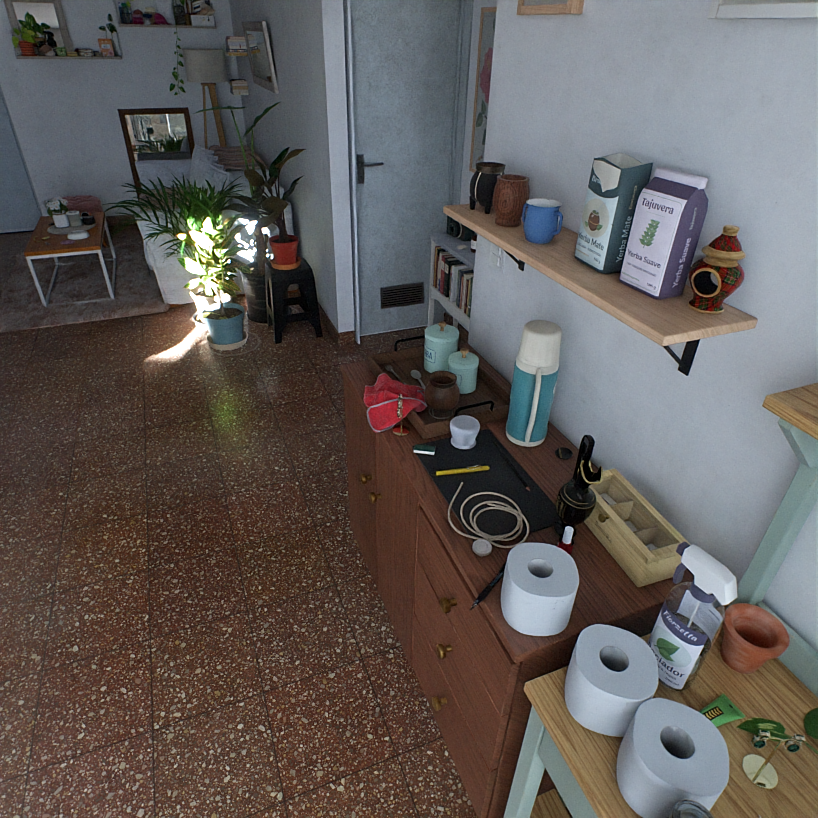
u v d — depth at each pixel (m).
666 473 1.122
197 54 4.756
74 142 5.108
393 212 3.304
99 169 5.283
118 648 1.797
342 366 1.659
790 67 0.765
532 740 0.932
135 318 3.812
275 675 1.732
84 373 3.202
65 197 4.793
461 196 3.286
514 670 0.944
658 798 0.700
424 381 1.583
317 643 1.825
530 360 1.235
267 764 1.523
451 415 1.443
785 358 0.848
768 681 0.893
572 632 0.936
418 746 1.568
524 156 1.363
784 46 0.767
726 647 0.902
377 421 1.407
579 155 1.183
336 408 2.954
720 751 0.713
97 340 3.538
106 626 1.862
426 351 1.600
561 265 1.056
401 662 1.775
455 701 1.251
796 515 0.828
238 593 1.980
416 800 1.458
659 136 0.986
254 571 2.061
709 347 0.971
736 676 0.899
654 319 0.863
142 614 1.902
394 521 1.445
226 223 3.268
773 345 0.862
